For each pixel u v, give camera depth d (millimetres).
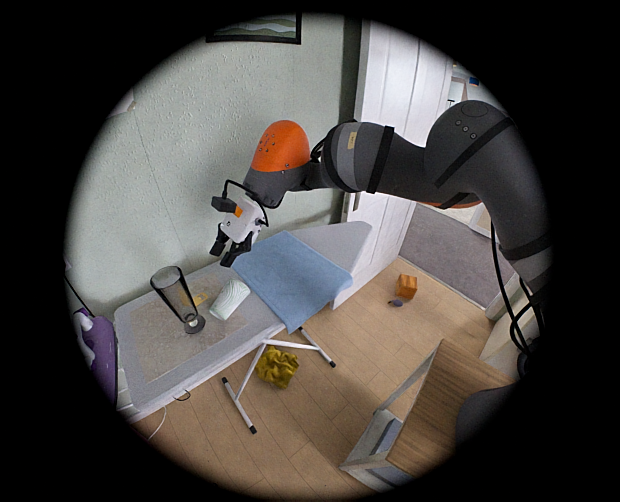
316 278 747
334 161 402
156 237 687
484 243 2438
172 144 580
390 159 372
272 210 957
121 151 500
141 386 458
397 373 1326
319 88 782
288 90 713
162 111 517
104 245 584
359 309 1709
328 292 699
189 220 737
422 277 1990
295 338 1512
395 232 1769
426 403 466
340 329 1571
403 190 406
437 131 294
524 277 266
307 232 966
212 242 843
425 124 1217
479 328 1561
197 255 828
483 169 254
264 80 644
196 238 789
